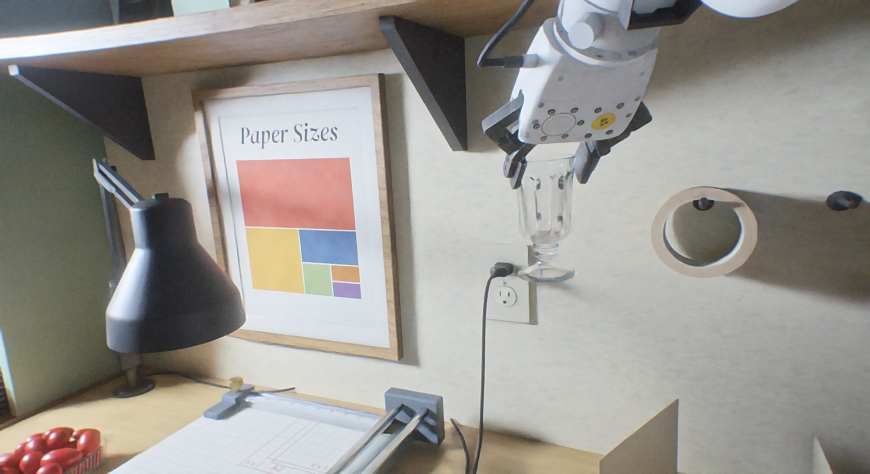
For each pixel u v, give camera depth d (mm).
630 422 763
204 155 978
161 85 1010
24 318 1017
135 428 944
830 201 615
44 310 1044
